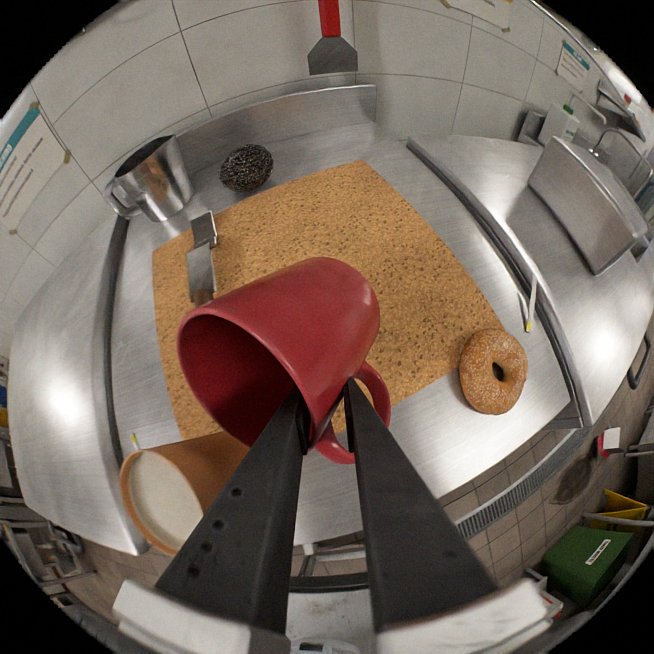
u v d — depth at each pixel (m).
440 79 0.320
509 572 0.603
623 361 0.179
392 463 0.056
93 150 0.216
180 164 0.288
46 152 0.120
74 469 0.170
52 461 0.168
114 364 0.253
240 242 0.296
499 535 0.738
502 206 0.278
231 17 0.116
